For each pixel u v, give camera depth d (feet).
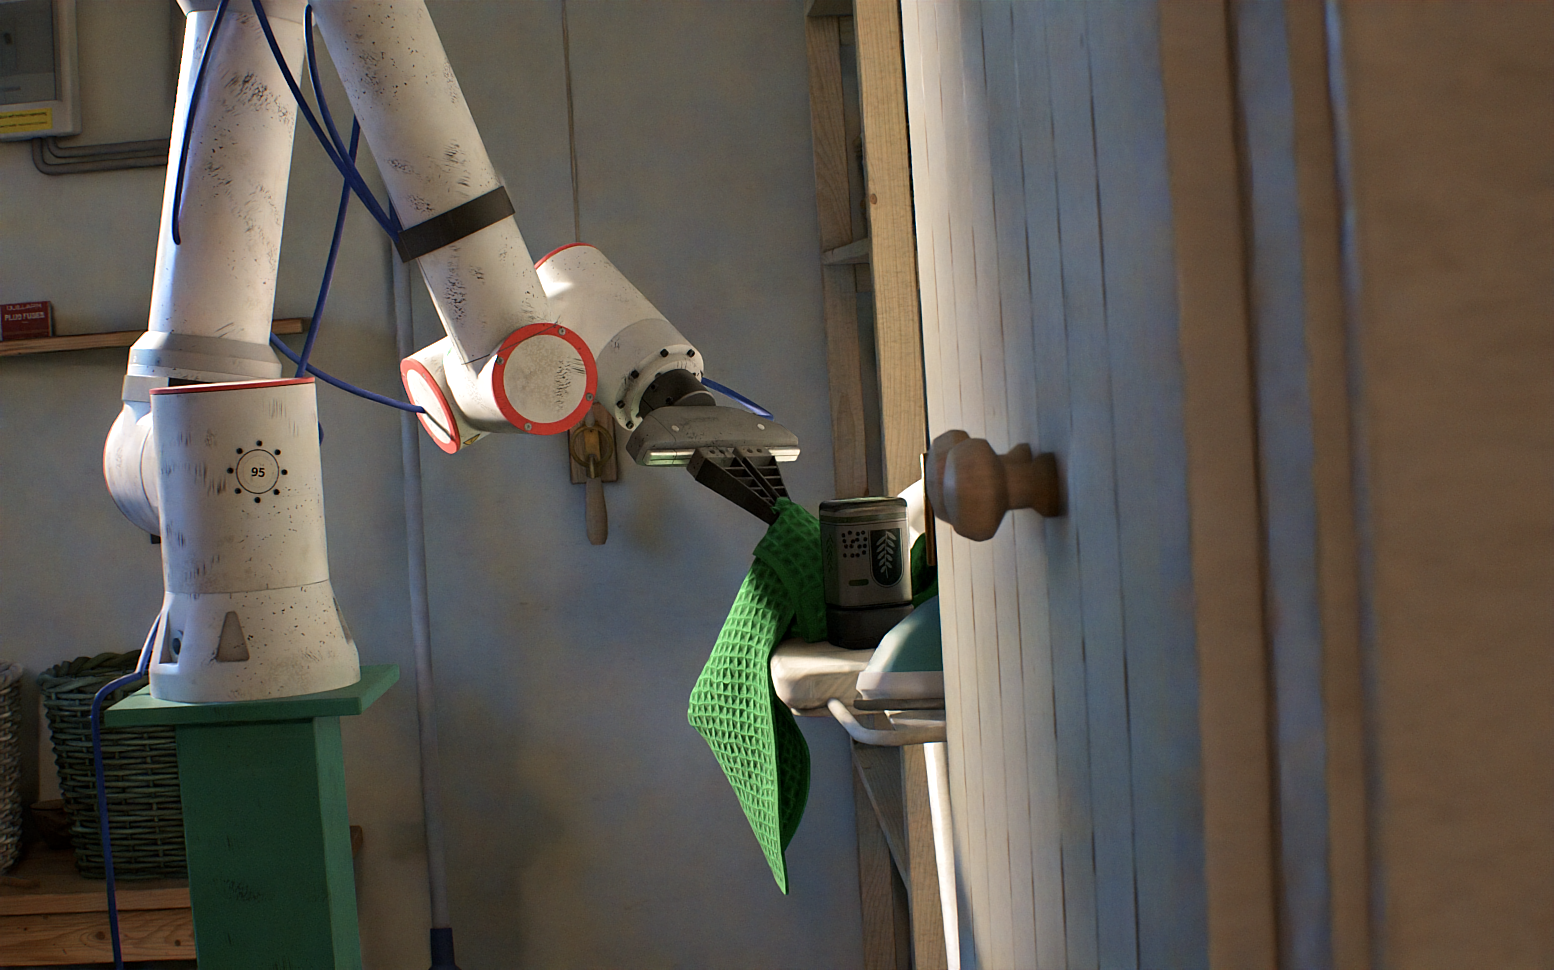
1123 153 2.761
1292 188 1.443
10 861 12.420
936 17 4.475
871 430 13.275
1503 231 1.393
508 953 13.377
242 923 6.476
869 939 13.182
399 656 13.272
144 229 13.107
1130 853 3.013
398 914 13.349
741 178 13.182
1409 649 1.415
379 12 6.539
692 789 13.355
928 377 5.046
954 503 3.408
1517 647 1.408
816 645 6.681
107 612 13.214
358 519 13.225
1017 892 4.135
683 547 13.282
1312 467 1.447
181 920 12.001
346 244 13.142
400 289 12.996
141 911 11.994
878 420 13.273
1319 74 1.431
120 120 13.070
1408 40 1.393
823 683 6.269
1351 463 1.442
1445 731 1.415
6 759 12.361
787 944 13.417
